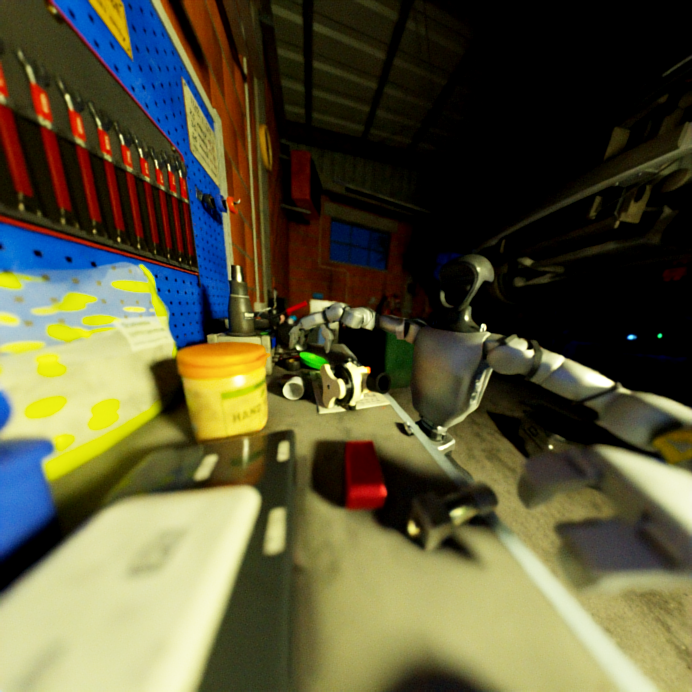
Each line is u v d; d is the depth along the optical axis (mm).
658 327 4471
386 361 2313
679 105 750
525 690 116
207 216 706
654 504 118
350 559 172
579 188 953
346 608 143
